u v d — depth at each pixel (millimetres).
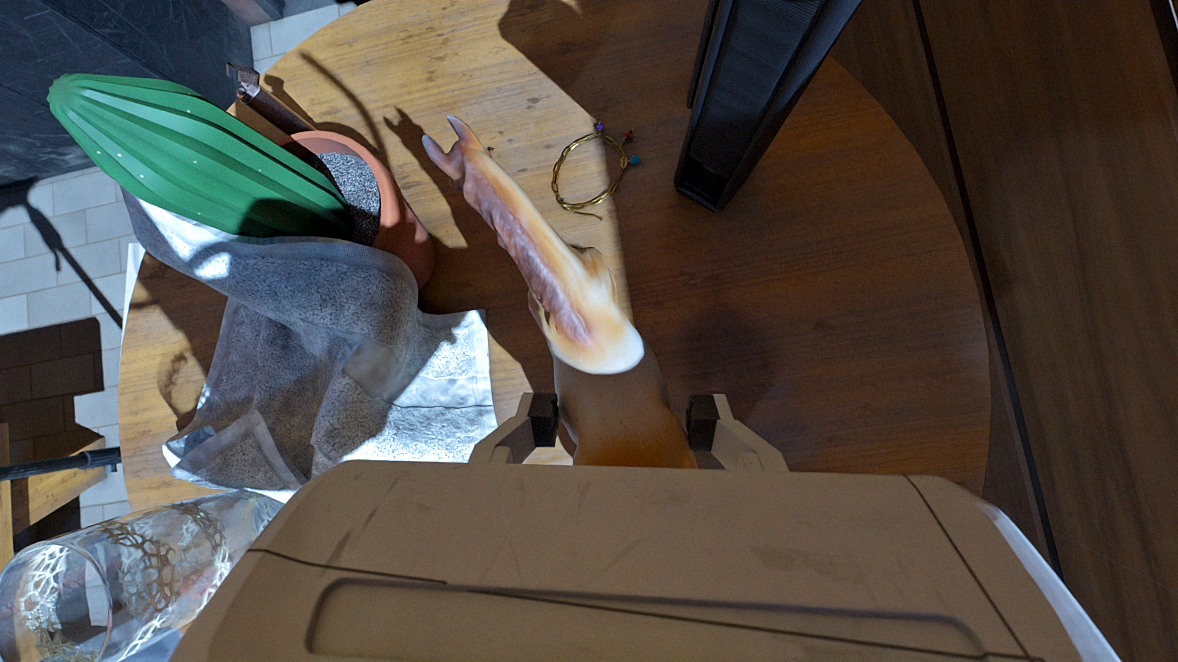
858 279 264
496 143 299
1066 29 271
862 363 260
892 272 262
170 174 142
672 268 278
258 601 90
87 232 1596
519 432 151
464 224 298
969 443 250
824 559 93
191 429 303
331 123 316
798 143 274
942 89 370
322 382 273
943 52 363
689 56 286
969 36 337
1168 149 233
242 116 326
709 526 102
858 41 466
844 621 85
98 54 1094
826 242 268
